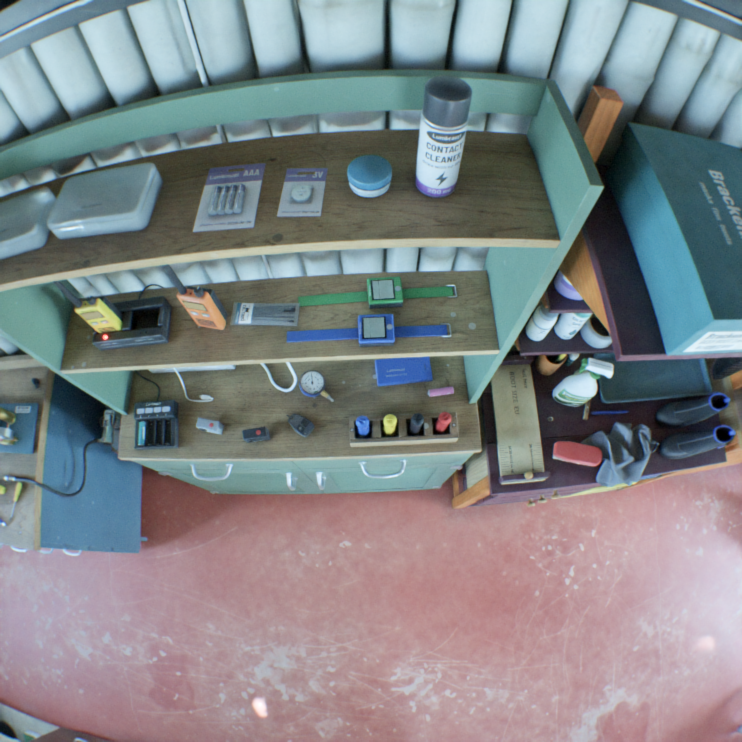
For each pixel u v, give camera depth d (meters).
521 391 1.389
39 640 1.754
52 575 1.889
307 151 0.614
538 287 0.677
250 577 1.944
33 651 1.726
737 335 0.519
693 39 0.436
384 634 1.866
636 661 1.772
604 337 1.115
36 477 1.214
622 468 1.288
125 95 0.526
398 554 1.989
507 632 1.860
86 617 1.828
